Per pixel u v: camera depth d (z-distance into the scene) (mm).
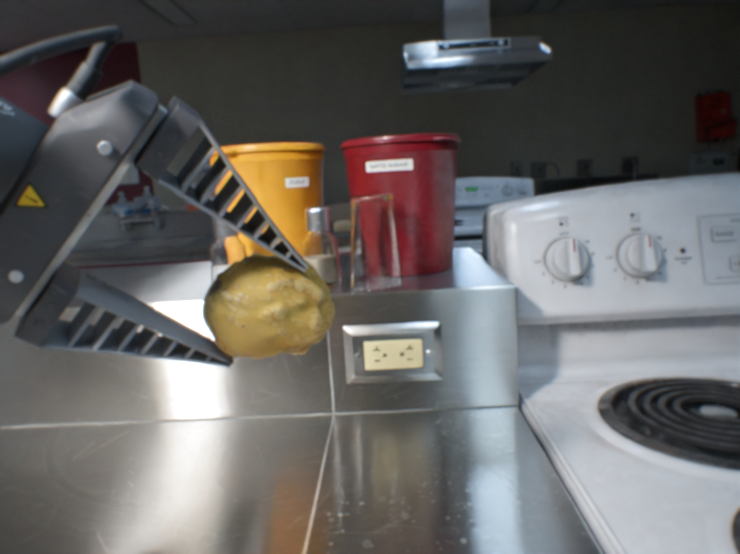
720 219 717
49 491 544
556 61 5833
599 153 5970
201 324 674
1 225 249
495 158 6011
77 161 249
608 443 575
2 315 266
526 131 5956
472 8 3302
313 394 684
